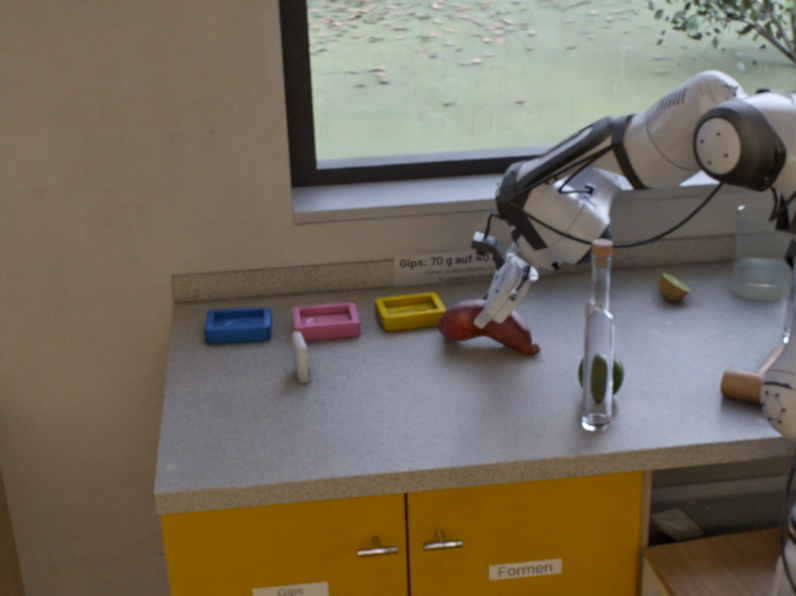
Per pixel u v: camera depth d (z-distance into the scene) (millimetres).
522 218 1864
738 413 1870
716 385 1954
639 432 1828
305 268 2327
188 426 1889
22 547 2510
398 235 2343
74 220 2258
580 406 1907
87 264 2293
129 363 2380
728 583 1739
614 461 1785
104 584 2567
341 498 1756
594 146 1738
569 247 1873
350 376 2025
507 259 2031
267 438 1848
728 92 1614
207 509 1737
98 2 2114
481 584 1878
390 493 1762
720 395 1924
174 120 2208
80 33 2130
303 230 2317
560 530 1857
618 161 1720
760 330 2132
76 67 2152
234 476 1753
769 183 1516
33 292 2302
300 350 1978
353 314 2180
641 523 1894
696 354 2056
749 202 2402
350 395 1964
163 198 2262
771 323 2156
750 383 1876
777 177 1511
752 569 1767
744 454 1807
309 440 1839
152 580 2577
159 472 1769
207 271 2326
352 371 2041
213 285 2318
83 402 2401
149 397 2413
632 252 2393
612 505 1851
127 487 2484
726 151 1513
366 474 1747
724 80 1624
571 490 1832
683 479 2456
